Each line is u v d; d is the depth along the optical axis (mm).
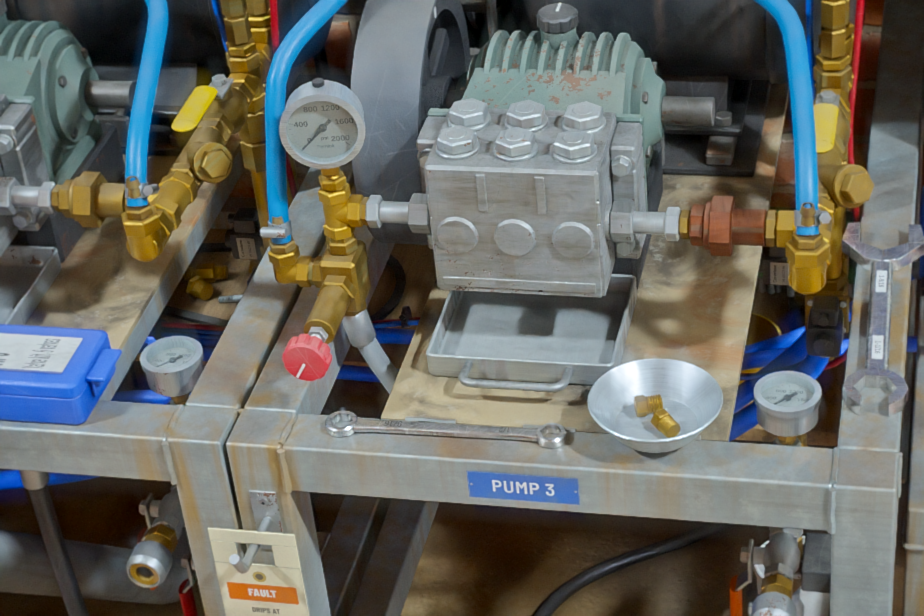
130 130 1544
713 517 1479
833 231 1720
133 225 1538
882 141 1819
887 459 1456
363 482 1534
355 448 1522
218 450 1547
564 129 1527
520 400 1552
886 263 1639
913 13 2016
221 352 1641
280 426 1552
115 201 1604
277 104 1571
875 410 1504
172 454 1560
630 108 1619
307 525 1610
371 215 1560
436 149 1517
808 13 1624
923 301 1875
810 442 2028
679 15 1754
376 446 1522
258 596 1578
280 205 1587
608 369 1545
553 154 1496
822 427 2023
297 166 2674
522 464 1490
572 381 1559
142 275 1746
